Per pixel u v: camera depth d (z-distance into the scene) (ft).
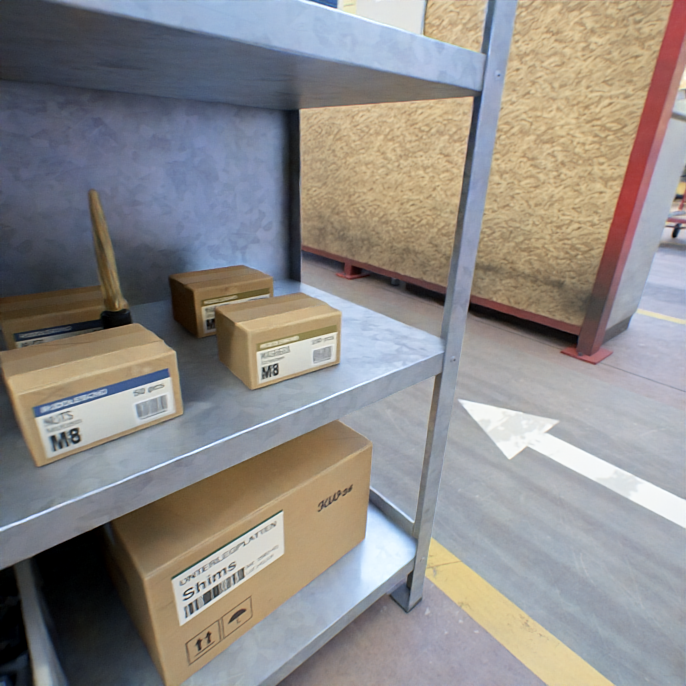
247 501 1.741
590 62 4.933
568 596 2.589
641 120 4.710
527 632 2.381
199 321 1.800
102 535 1.897
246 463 1.951
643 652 2.308
